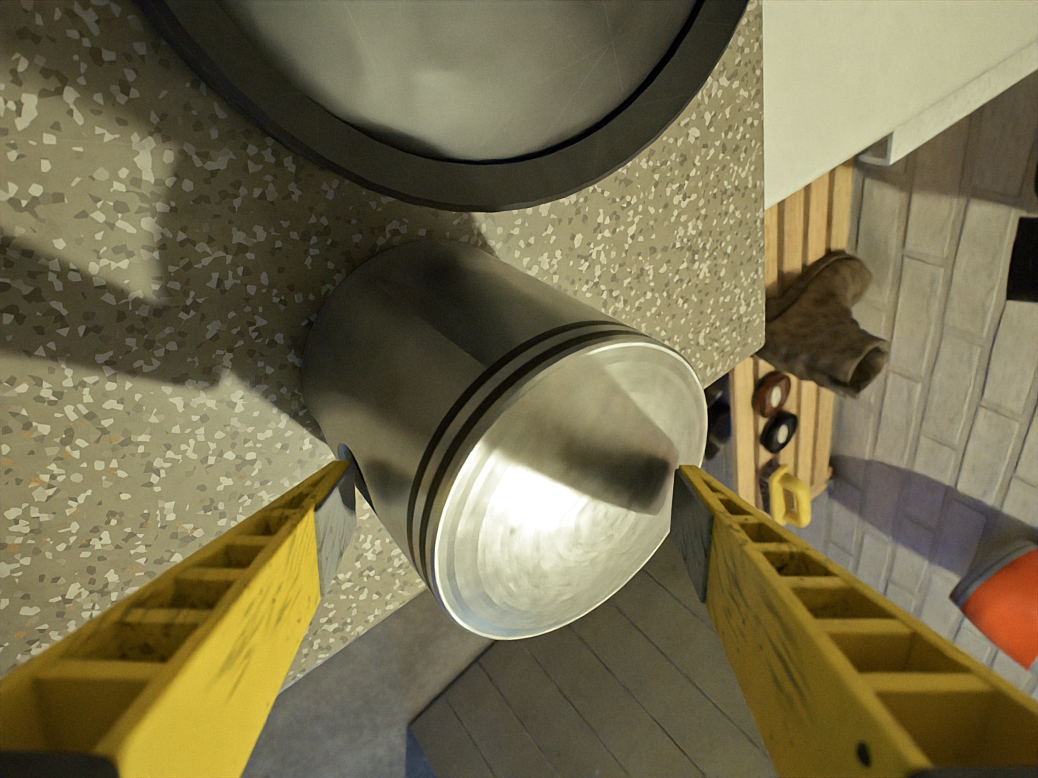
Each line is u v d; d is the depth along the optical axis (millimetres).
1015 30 436
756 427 1111
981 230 869
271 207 162
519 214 203
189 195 150
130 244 148
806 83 341
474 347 136
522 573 139
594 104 182
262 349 176
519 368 126
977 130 810
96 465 164
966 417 1041
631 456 141
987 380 975
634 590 1789
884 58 369
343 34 139
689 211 245
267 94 132
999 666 1263
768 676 97
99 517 170
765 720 98
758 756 1421
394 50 147
